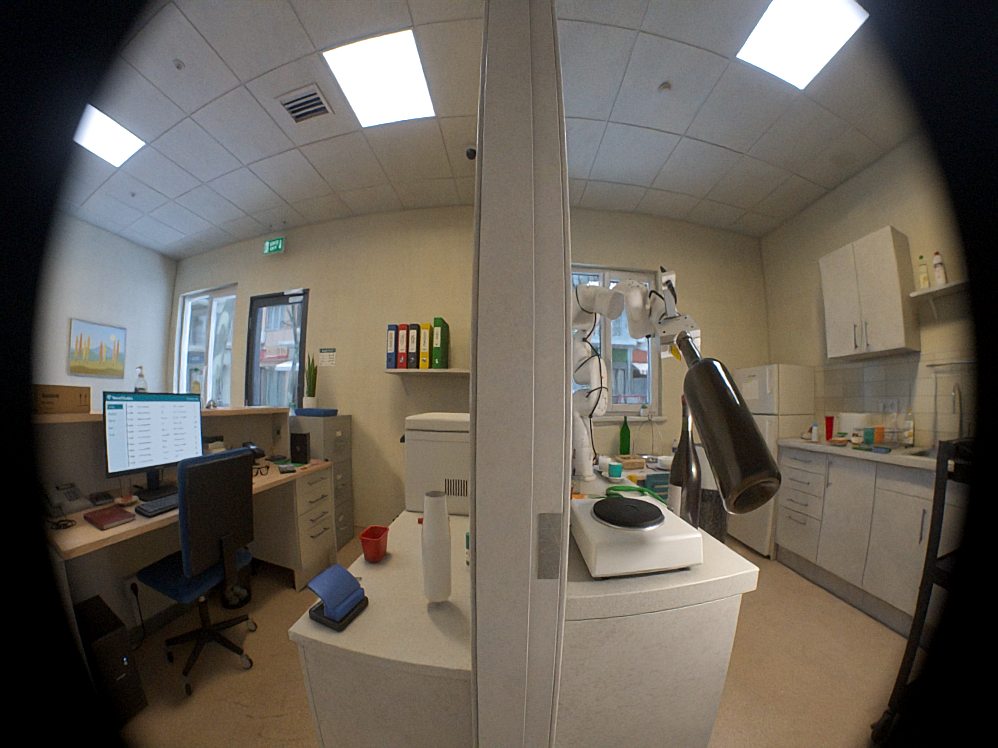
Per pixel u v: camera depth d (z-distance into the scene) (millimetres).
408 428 1239
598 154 1963
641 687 436
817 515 1493
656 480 1950
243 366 2721
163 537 1072
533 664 372
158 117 1023
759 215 2235
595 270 2701
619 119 1627
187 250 2637
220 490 978
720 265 2602
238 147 1545
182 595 762
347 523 2488
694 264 2610
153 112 972
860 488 1165
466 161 2105
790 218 2114
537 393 380
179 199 1800
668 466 1994
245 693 861
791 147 1407
